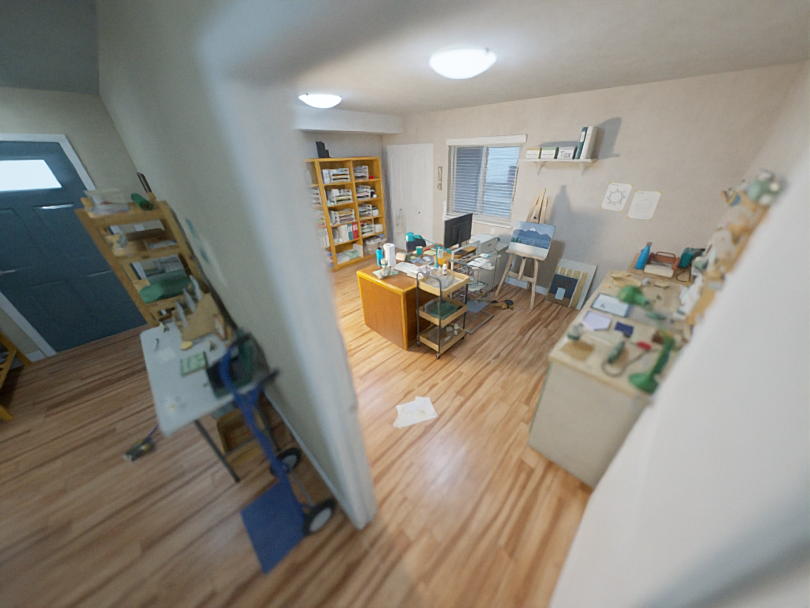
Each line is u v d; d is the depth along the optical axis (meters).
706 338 0.813
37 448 1.966
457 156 4.345
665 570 0.422
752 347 0.496
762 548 0.298
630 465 0.988
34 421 2.168
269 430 1.794
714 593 0.356
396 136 4.721
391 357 2.777
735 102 2.181
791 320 0.412
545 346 2.894
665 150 2.551
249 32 0.367
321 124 3.576
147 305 2.013
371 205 5.275
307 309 0.790
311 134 4.068
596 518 1.150
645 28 1.335
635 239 2.963
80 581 1.346
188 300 1.936
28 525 1.555
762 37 1.472
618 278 2.348
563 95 2.920
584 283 3.421
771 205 1.149
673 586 0.397
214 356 1.731
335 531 1.509
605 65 1.923
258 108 0.550
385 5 0.263
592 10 1.152
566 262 3.533
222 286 1.670
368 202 5.200
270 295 0.902
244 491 1.695
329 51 0.361
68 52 1.514
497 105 3.411
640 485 0.764
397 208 5.418
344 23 0.298
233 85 0.511
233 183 0.714
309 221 0.707
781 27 1.351
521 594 1.284
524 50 1.604
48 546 1.470
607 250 3.185
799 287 0.435
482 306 3.227
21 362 2.749
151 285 2.254
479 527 1.515
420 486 1.704
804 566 0.443
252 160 0.572
